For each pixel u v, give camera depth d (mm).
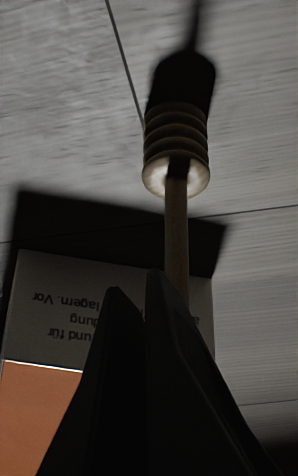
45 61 225
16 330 270
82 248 295
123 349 178
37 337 271
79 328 278
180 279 201
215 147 252
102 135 249
